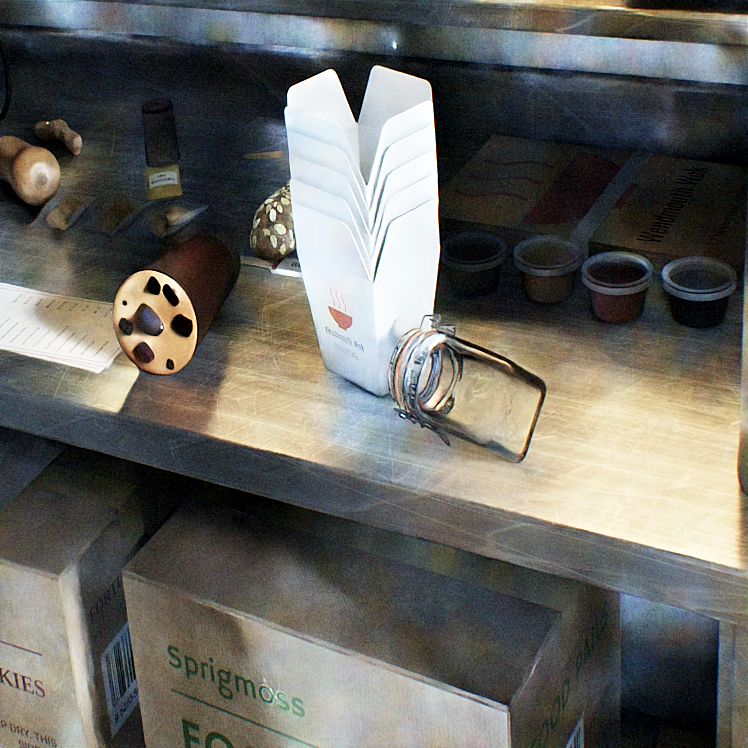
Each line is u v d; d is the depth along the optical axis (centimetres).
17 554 170.6
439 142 168.4
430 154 118.0
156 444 126.1
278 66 176.9
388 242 117.6
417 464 115.4
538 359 126.3
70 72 195.0
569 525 106.5
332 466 116.7
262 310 140.1
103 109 192.3
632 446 113.8
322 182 118.9
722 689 109.0
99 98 193.9
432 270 123.3
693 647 178.0
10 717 179.8
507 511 108.9
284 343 134.2
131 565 159.0
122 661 179.9
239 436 122.0
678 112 152.3
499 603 146.2
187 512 165.9
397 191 117.1
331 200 118.2
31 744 179.5
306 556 156.4
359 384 126.0
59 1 196.2
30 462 158.8
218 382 129.8
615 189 148.5
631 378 121.9
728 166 149.8
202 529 162.8
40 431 133.5
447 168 162.5
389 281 119.9
